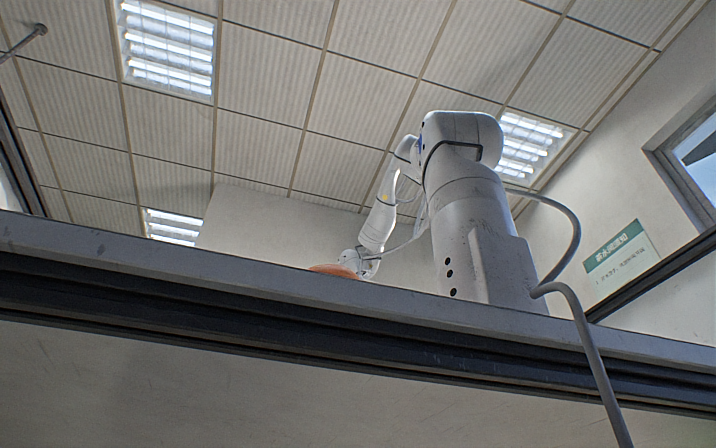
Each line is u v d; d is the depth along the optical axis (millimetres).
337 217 3319
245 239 2915
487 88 2535
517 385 314
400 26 2257
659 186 2179
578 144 2843
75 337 330
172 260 260
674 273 1220
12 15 2247
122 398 447
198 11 2212
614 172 2503
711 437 524
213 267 266
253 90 2575
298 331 267
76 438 592
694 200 2068
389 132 2802
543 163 3025
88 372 389
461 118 526
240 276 268
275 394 424
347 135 2826
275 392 419
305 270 289
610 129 2610
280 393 421
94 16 2240
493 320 311
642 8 2159
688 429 499
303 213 3237
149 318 242
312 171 3082
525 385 317
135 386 416
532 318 325
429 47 2347
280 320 275
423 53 2375
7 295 226
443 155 478
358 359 274
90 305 236
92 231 255
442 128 511
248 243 2901
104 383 412
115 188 3254
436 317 297
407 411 459
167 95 2607
